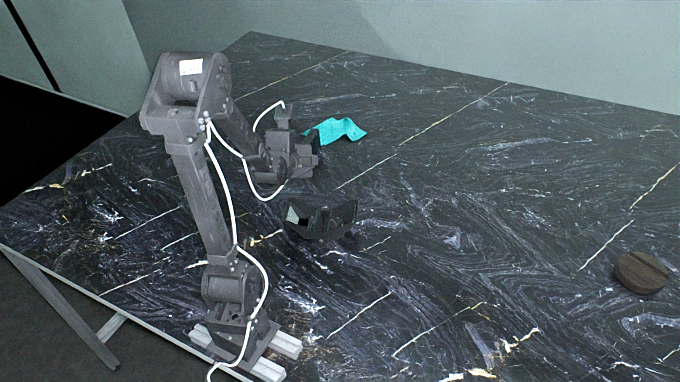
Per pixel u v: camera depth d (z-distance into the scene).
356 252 1.134
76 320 1.634
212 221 0.730
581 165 1.311
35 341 2.003
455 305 1.012
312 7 1.966
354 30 1.939
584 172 1.290
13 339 2.017
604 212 1.180
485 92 1.608
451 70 1.728
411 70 1.745
